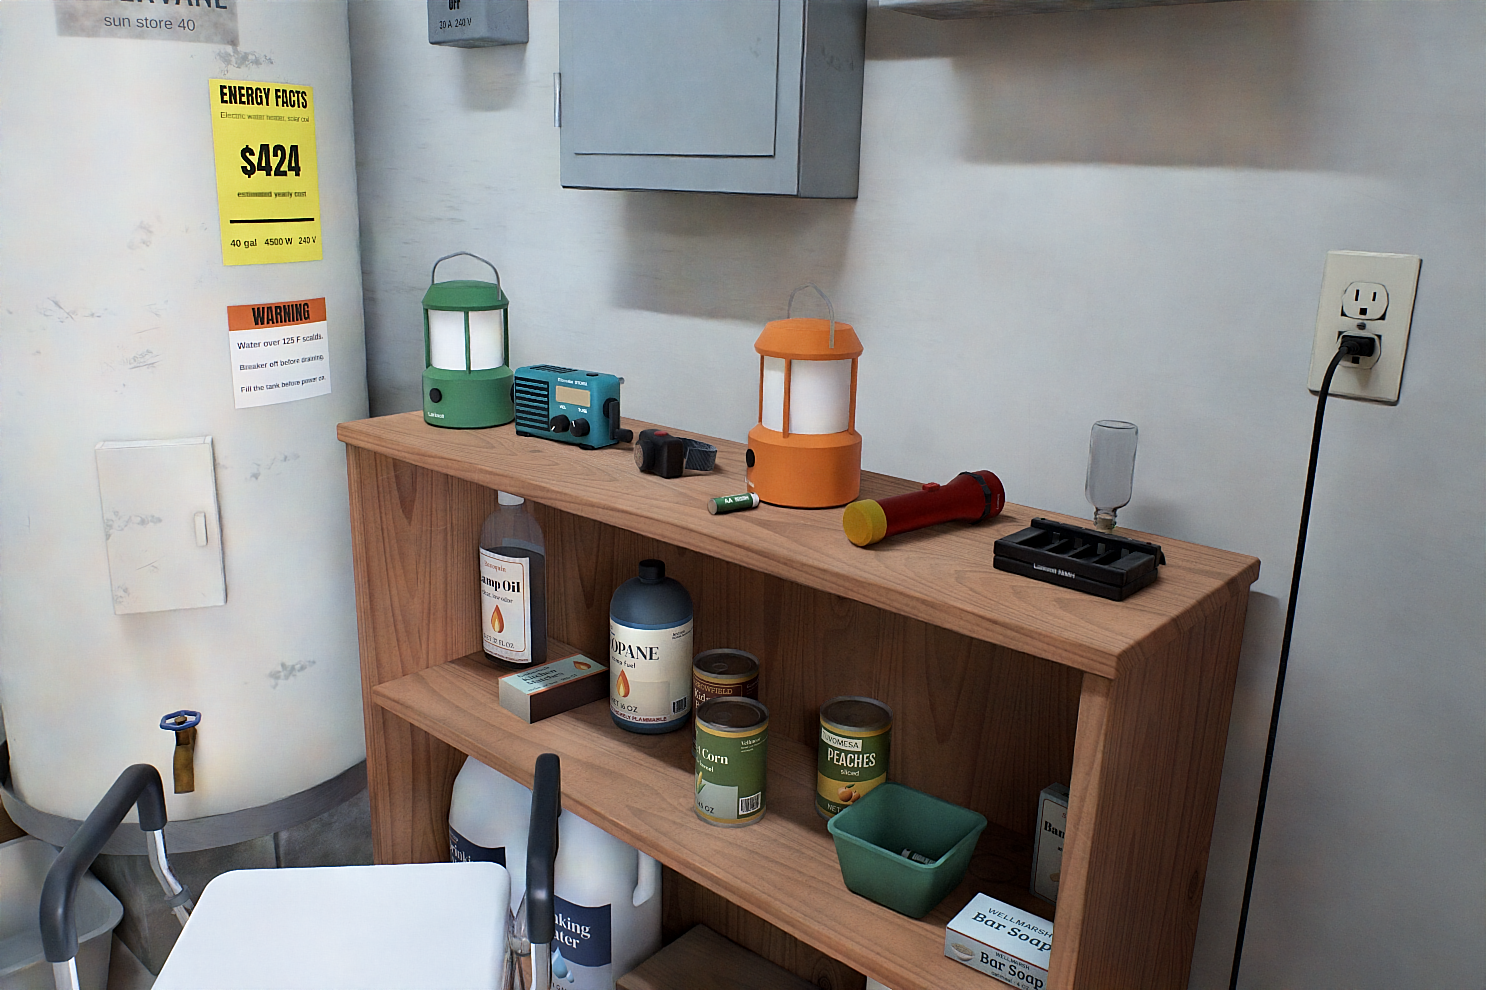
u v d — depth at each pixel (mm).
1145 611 857
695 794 1215
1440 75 856
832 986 1416
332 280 1583
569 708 1439
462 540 1556
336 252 1588
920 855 1117
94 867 1707
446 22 1513
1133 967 962
